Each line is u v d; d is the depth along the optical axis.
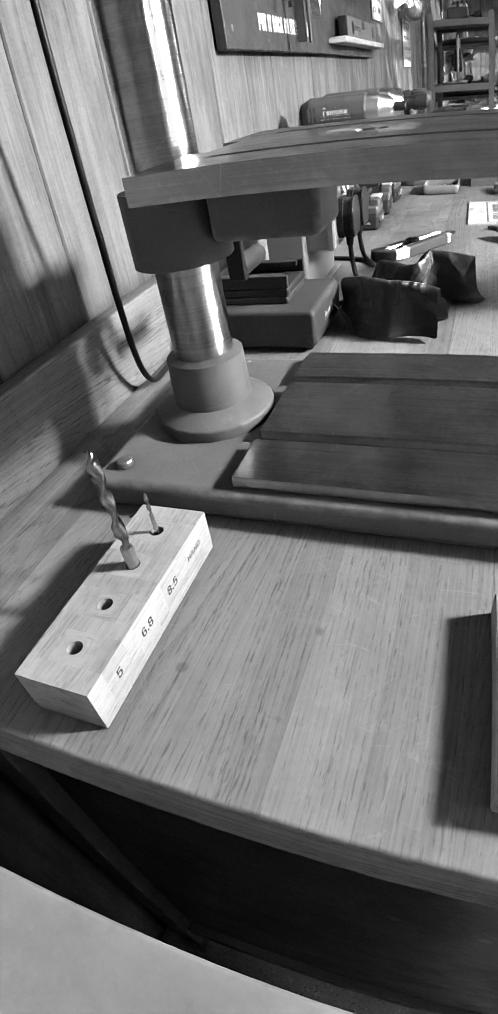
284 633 0.331
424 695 0.285
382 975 0.648
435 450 0.407
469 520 0.348
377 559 0.367
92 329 0.555
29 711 0.313
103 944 0.245
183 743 0.284
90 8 0.503
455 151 0.226
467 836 0.228
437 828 0.233
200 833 0.440
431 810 0.239
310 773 0.262
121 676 0.304
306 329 0.626
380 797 0.248
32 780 0.466
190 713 0.298
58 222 0.520
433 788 0.247
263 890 0.508
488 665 0.293
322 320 0.645
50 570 0.408
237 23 0.761
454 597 0.332
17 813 0.552
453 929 0.404
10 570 0.415
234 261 0.509
